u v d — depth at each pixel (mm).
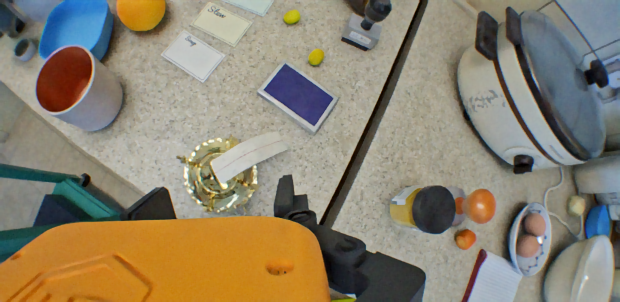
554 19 338
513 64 266
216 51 317
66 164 999
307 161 321
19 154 933
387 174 341
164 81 298
